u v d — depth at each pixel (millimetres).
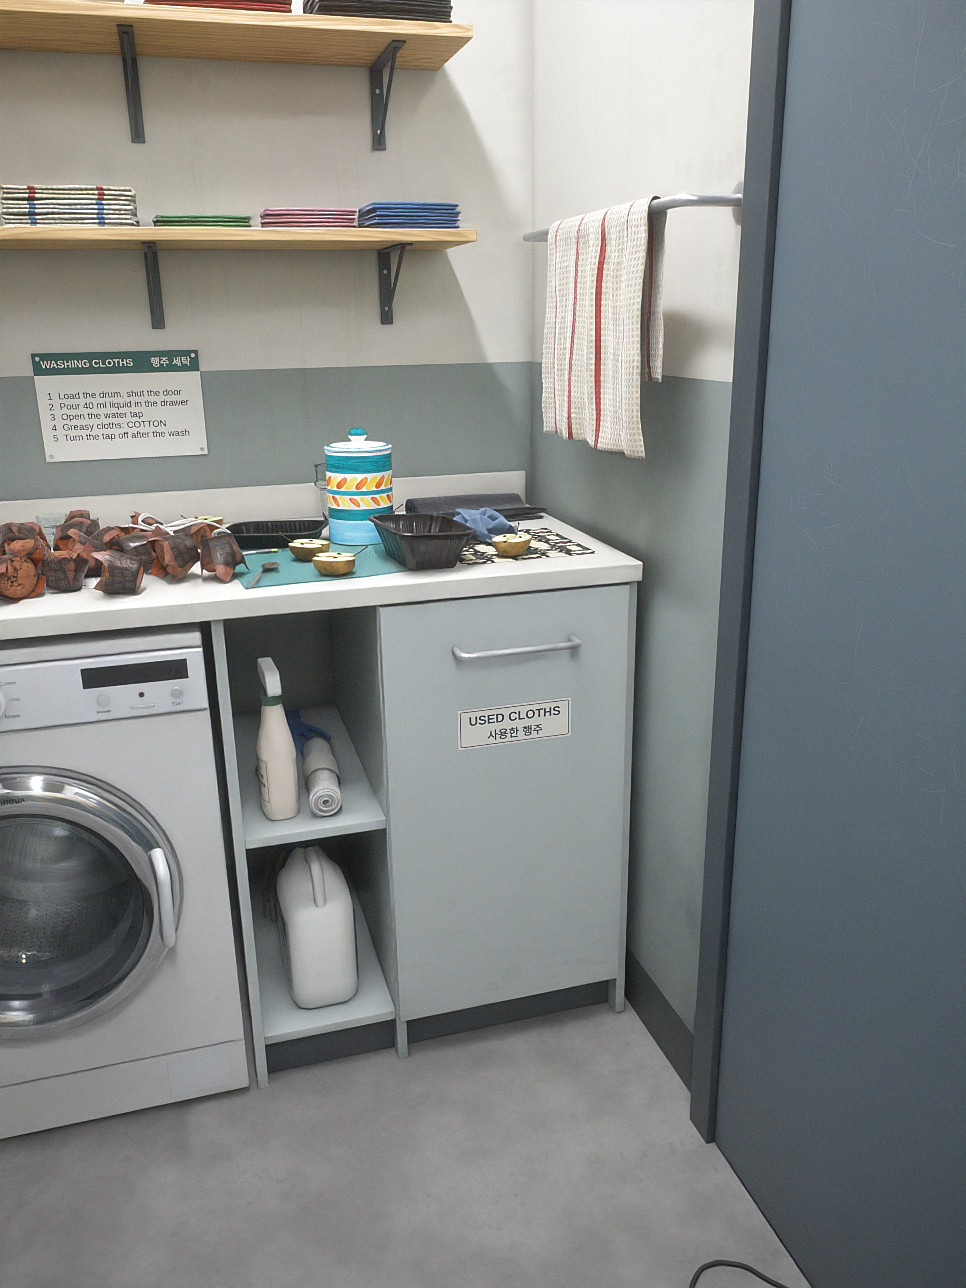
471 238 1815
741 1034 1530
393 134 1959
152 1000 1677
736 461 1352
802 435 1223
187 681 1534
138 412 1971
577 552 1761
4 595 1505
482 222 2053
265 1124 1718
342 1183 1598
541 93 1959
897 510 1074
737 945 1513
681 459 1564
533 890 1821
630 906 1948
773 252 1244
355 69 1907
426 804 1708
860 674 1163
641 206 1392
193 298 1943
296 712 2174
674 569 1625
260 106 1880
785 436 1258
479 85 1977
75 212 1663
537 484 2212
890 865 1146
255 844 1664
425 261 2044
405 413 2122
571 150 1848
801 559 1252
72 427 1945
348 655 1952
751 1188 1550
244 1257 1475
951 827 1044
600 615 1697
